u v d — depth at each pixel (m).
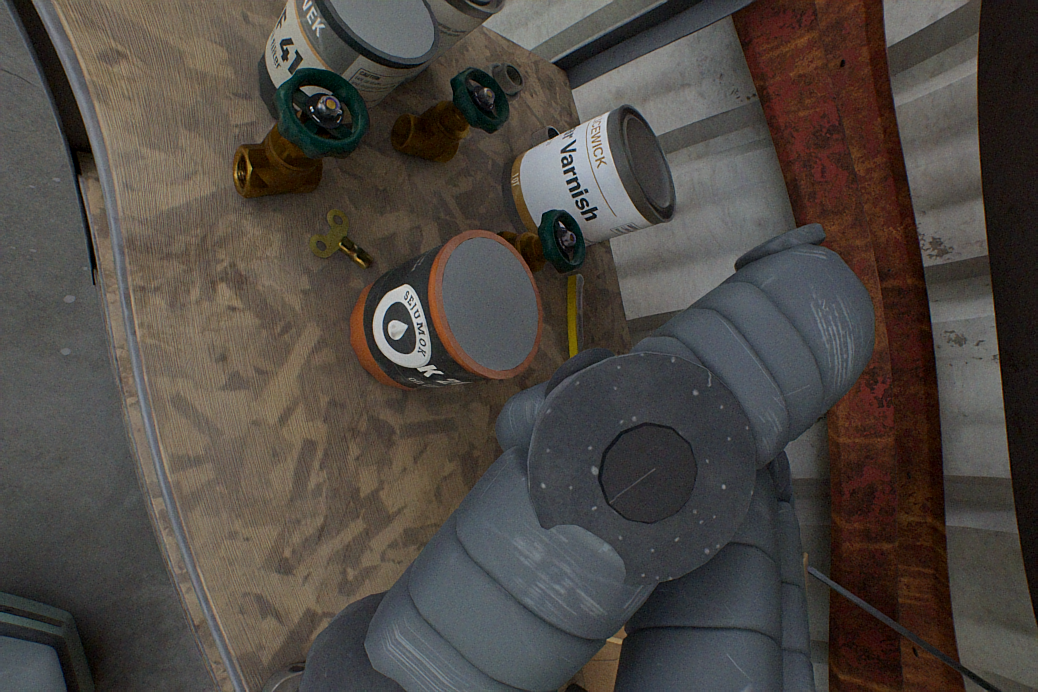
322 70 0.171
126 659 0.704
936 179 0.445
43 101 0.701
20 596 0.623
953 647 0.507
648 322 0.781
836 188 0.380
